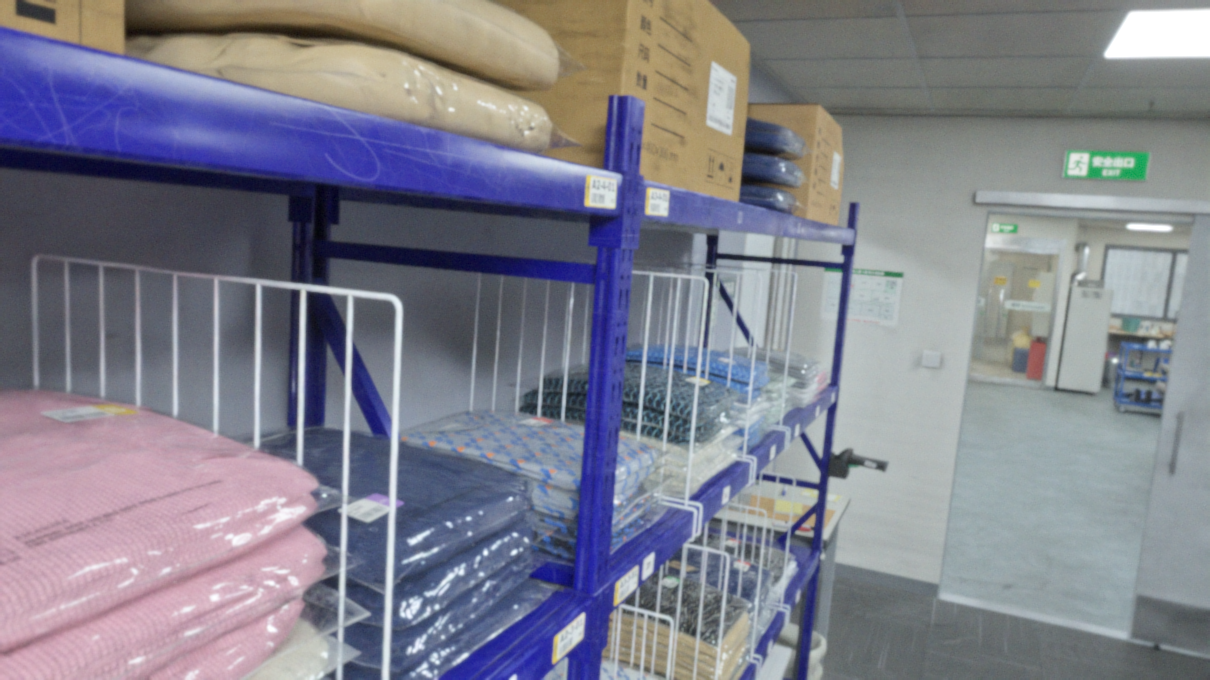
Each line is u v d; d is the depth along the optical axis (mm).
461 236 1720
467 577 890
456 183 690
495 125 799
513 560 1009
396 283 1547
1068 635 4363
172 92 445
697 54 1323
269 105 505
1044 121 4307
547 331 2118
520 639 952
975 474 7502
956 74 3466
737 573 2348
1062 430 9812
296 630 684
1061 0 2403
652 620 1945
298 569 628
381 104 662
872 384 4756
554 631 977
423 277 1619
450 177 682
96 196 1008
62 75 392
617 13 1074
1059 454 8548
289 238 1296
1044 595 4868
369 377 1221
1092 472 7895
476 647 908
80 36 536
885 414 4742
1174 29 2589
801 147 2069
